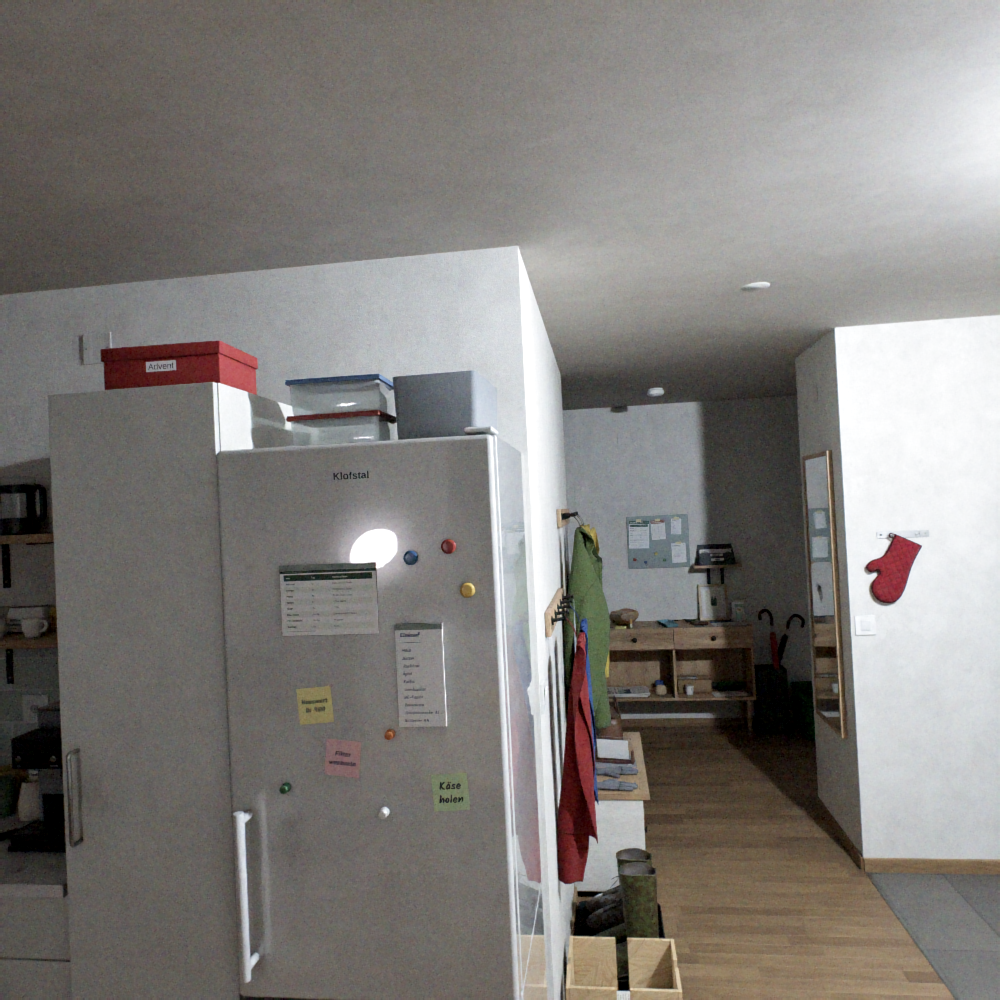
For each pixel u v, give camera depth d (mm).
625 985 2711
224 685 1685
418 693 1587
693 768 4931
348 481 1619
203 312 2361
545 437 2959
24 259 2149
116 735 1720
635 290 2752
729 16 1220
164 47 1230
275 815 1636
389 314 2280
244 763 1646
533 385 2528
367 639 1611
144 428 1716
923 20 1254
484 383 1869
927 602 3454
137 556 1716
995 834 3408
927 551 3456
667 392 5317
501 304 2234
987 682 3417
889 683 3474
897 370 3479
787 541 5783
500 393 2233
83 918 1727
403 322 2274
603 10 1190
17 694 2433
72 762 1734
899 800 3464
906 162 1791
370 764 1608
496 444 1644
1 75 1284
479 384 1807
